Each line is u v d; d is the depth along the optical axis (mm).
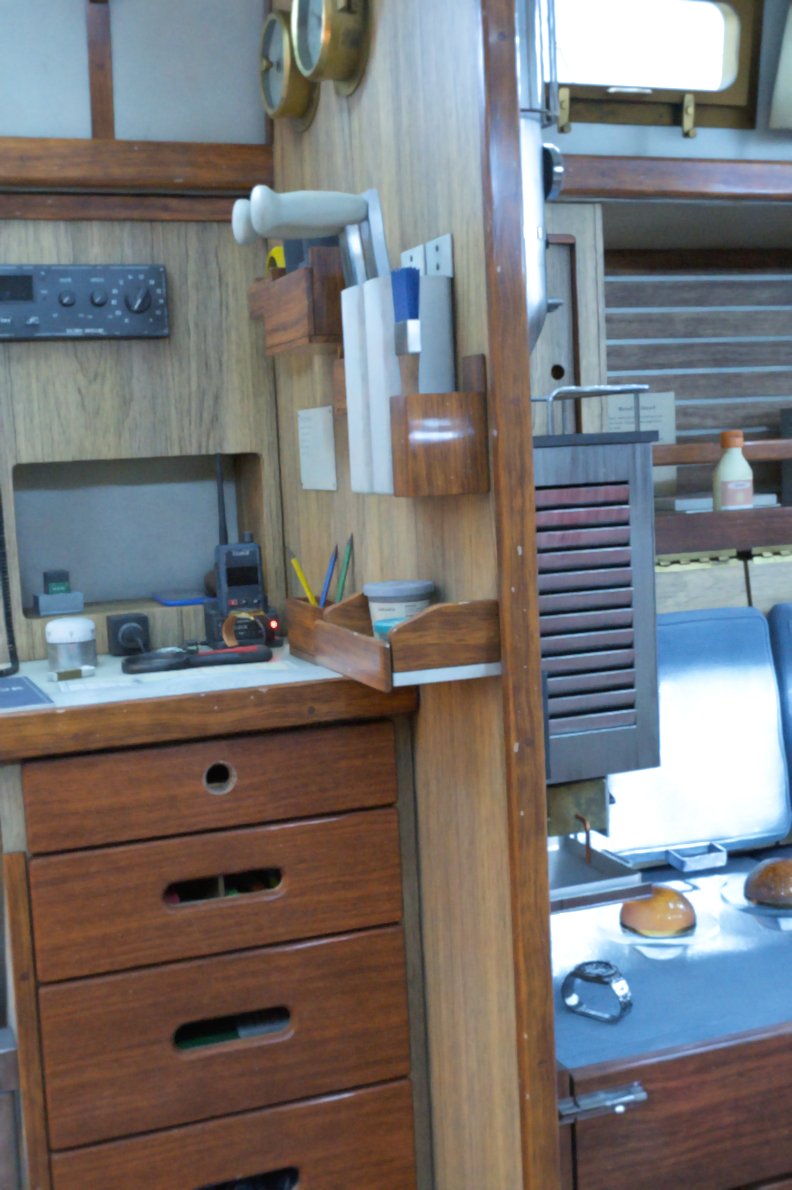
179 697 1442
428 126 1385
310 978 1529
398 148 1465
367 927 1553
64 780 1418
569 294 2139
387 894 1553
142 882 1455
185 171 1856
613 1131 1390
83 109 1817
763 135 2178
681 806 1942
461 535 1390
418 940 1590
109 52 1808
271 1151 1529
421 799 1558
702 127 2137
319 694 1493
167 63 1840
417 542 1505
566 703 1479
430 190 1394
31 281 1822
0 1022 1722
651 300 2706
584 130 2070
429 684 1506
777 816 1994
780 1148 1464
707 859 1912
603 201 2118
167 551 2113
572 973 1544
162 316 1887
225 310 1939
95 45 1800
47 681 1696
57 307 1838
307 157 1756
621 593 1491
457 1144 1539
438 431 1291
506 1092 1397
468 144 1300
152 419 1915
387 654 1281
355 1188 1568
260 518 2015
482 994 1436
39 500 2041
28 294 1822
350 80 1572
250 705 1467
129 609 1954
